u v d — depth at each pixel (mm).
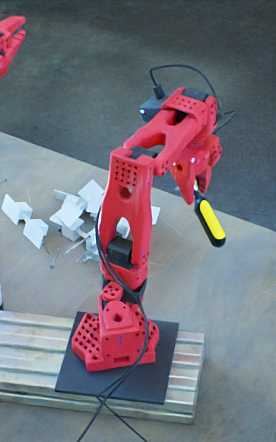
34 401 1399
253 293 1554
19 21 1525
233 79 3364
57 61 3446
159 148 3106
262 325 1508
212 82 3353
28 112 3241
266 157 3072
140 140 1359
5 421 1386
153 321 1450
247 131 3164
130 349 1359
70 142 3130
